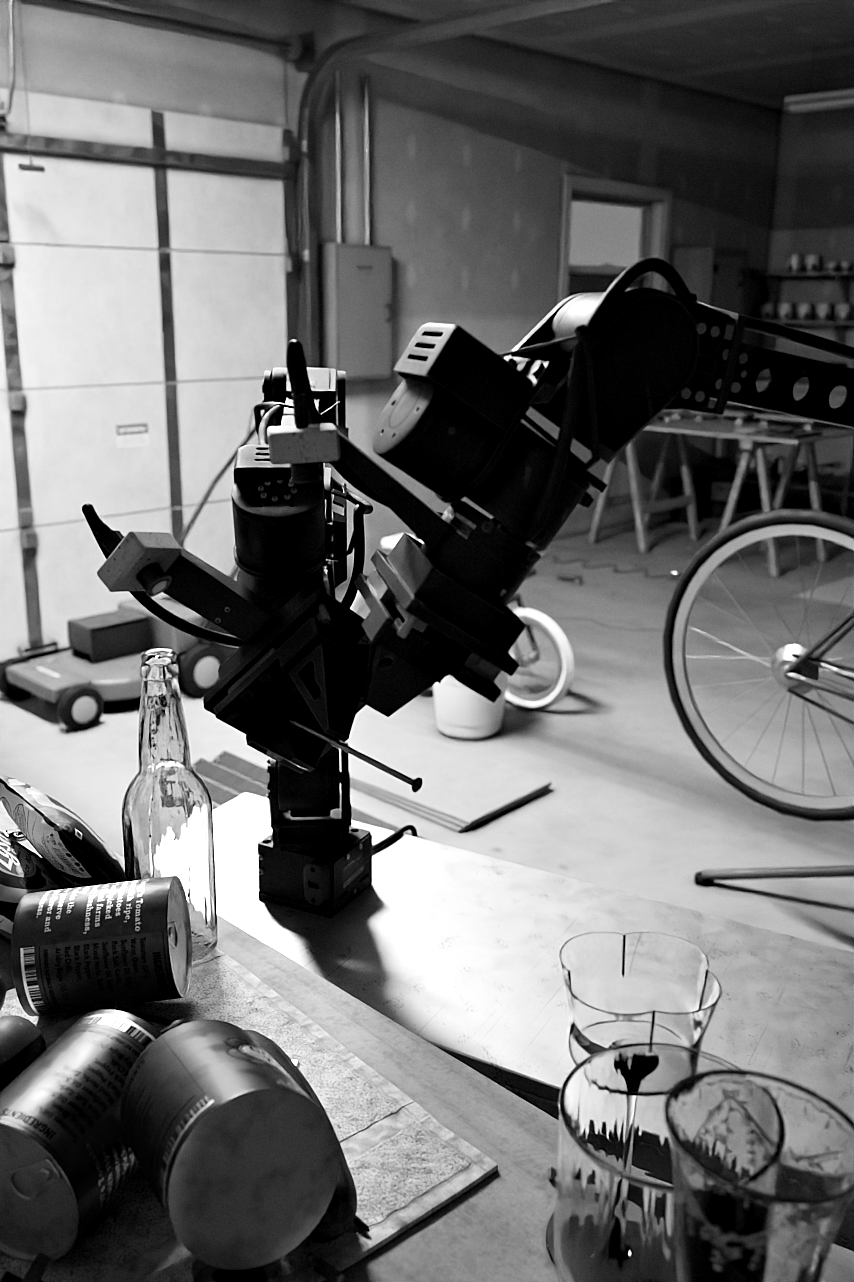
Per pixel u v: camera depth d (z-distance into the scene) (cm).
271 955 94.8
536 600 571.5
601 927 123.7
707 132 749.4
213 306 500.6
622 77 677.6
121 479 485.0
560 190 657.8
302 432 59.2
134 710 413.8
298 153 516.4
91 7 436.1
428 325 60.6
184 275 487.5
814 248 808.2
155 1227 66.5
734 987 113.1
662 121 713.1
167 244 478.7
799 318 807.1
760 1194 41.1
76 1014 86.1
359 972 115.0
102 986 82.0
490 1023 107.1
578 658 479.5
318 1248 65.1
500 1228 67.2
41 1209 62.8
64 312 452.6
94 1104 64.7
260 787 344.3
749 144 787.2
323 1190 58.9
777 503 675.8
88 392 466.5
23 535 455.7
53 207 441.3
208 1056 61.8
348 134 542.9
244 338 515.4
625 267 720.7
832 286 804.4
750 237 810.9
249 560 72.8
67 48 440.0
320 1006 88.1
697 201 756.4
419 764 359.9
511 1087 101.3
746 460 623.9
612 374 58.8
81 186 447.7
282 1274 63.4
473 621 60.6
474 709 383.3
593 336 57.1
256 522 70.6
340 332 547.4
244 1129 57.1
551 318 64.3
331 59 498.5
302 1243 65.4
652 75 687.6
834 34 578.0
